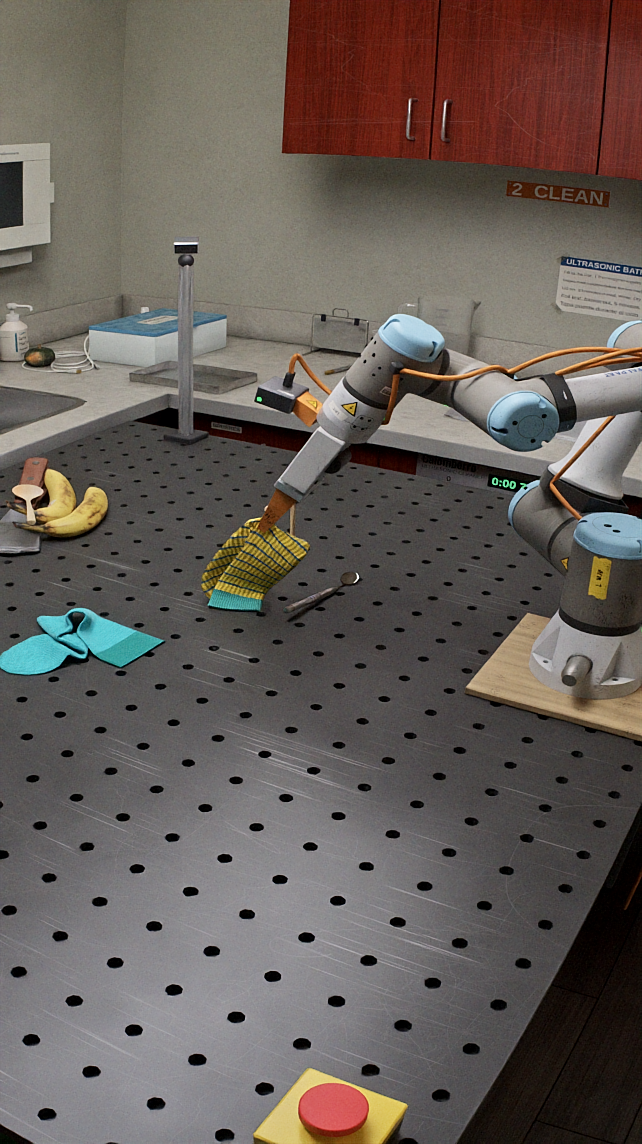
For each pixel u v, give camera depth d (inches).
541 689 40.59
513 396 33.76
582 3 59.30
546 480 41.75
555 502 41.42
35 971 25.92
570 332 86.28
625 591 37.87
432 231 87.48
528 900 29.58
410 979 26.43
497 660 42.70
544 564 53.02
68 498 56.11
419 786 35.05
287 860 31.18
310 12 68.83
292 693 40.52
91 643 42.76
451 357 37.28
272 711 39.25
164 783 34.67
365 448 76.31
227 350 96.10
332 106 72.70
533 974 26.58
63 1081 22.22
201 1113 21.61
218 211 96.67
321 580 50.28
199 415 82.43
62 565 50.86
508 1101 53.93
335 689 40.92
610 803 34.21
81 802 33.40
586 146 65.41
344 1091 19.67
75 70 86.64
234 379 85.02
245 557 45.94
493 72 65.40
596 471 40.72
